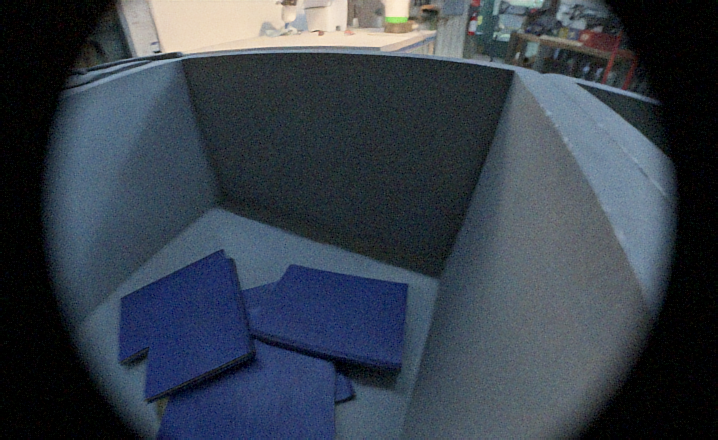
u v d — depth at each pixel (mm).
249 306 347
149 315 318
